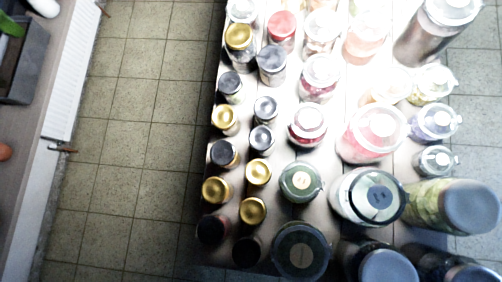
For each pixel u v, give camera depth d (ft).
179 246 5.124
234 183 2.768
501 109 5.029
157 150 5.585
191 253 5.074
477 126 5.010
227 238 2.660
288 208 2.658
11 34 4.348
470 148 4.941
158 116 5.746
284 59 2.562
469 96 5.142
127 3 6.464
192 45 6.026
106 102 5.953
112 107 5.910
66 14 4.739
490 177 4.803
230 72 2.624
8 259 4.678
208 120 5.605
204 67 5.877
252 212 2.320
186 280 4.981
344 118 2.831
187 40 6.068
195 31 6.095
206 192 2.402
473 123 5.029
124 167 5.583
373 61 2.887
